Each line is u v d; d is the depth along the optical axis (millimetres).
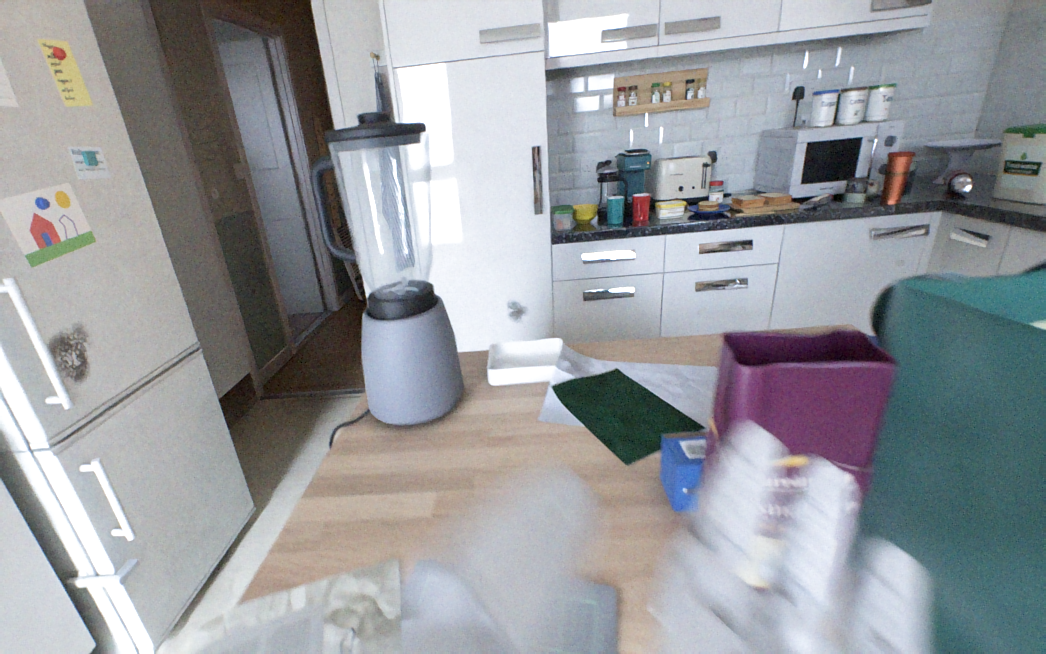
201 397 1692
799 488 112
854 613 102
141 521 1414
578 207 2077
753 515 98
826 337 385
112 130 1381
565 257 1944
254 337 3083
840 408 348
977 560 309
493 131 1775
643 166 2038
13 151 1111
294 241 4147
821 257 1904
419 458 653
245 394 2778
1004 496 294
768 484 103
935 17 2065
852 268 1916
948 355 329
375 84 2170
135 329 1426
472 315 2055
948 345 328
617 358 867
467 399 785
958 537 322
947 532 330
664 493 549
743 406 355
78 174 1269
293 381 3148
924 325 344
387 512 564
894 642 94
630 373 811
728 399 375
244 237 3028
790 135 1978
